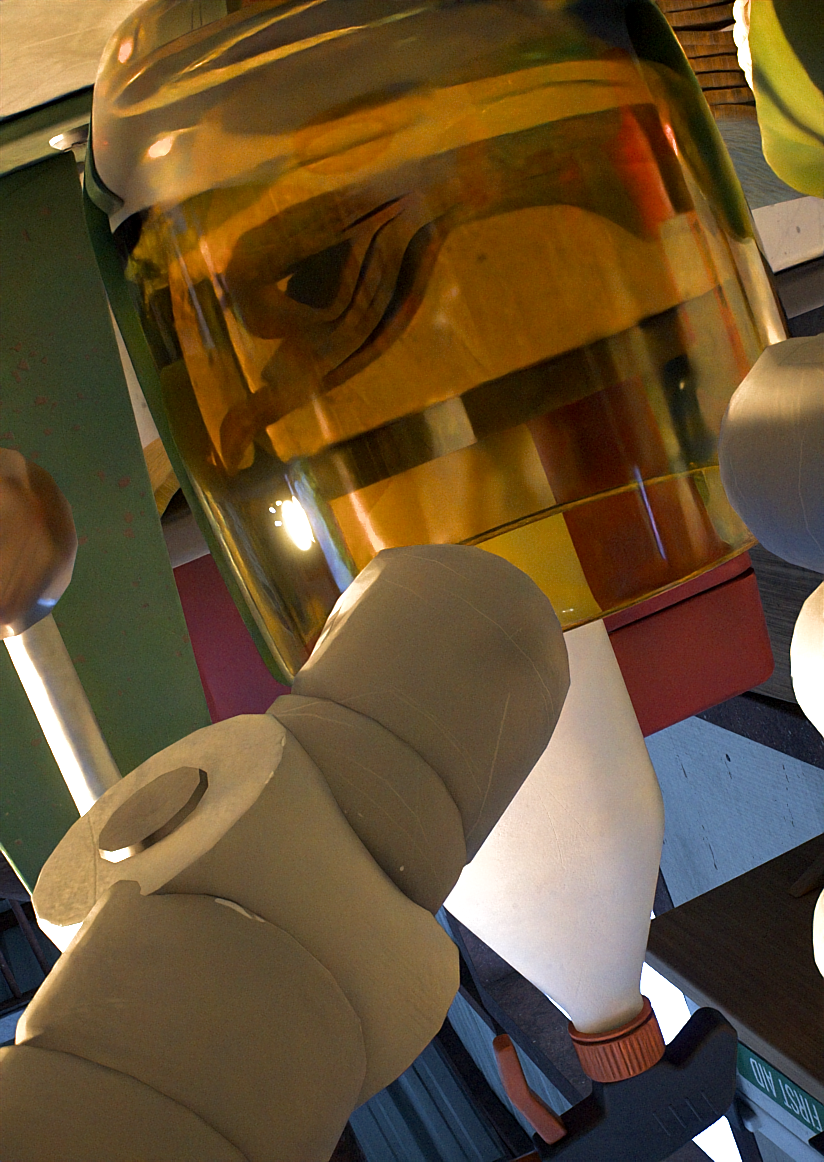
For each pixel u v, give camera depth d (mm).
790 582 1358
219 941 84
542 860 599
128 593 275
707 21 343
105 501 272
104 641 275
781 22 252
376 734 98
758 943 1016
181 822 91
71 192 266
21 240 265
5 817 274
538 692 107
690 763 1794
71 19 188
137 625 276
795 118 282
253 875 88
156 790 96
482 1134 5353
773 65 269
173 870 87
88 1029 79
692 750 1770
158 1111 76
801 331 664
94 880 92
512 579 109
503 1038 645
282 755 92
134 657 276
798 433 94
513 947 618
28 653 241
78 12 185
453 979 97
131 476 273
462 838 100
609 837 603
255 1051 81
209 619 659
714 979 993
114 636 275
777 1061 889
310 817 91
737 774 1663
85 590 273
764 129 307
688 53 343
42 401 268
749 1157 2214
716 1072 646
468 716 102
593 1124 643
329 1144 85
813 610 115
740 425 98
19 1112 74
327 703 99
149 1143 75
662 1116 645
